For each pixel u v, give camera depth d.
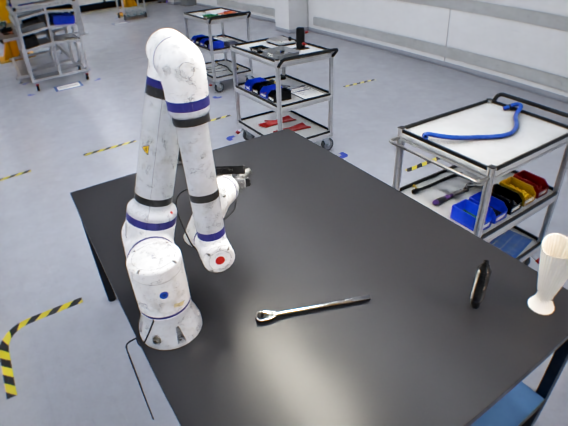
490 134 2.107
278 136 2.669
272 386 1.230
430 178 2.537
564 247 1.363
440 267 1.631
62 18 6.037
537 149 1.980
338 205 2.008
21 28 5.983
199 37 5.724
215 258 1.352
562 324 1.368
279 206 2.016
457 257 1.675
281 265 1.671
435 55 6.538
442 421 1.116
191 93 1.093
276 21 8.909
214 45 5.373
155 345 1.340
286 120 4.223
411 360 1.287
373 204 2.006
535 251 2.533
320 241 1.788
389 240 1.779
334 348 1.336
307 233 1.836
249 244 1.786
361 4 7.431
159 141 1.261
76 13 6.020
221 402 1.189
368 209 1.973
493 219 2.134
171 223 1.402
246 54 3.703
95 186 2.228
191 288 1.578
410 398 1.180
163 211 1.373
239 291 1.559
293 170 2.300
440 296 1.504
